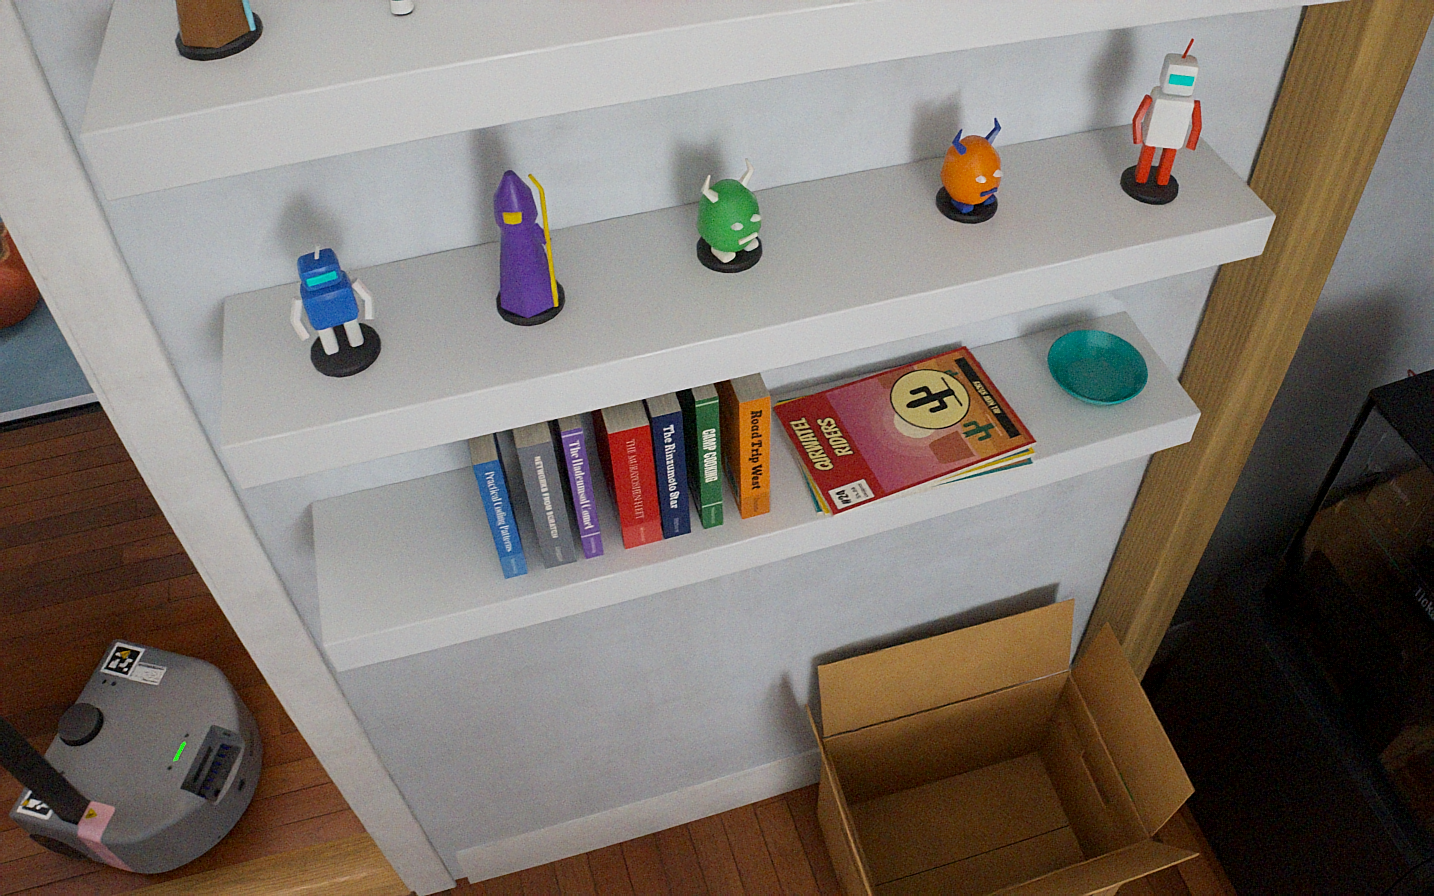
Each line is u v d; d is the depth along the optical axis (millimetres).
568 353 892
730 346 924
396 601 1029
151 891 1698
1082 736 1801
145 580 2127
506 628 1068
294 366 861
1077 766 1840
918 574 1617
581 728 1578
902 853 1863
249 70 662
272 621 1177
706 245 982
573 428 958
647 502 1057
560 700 1509
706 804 1861
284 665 1233
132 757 1710
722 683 1629
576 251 978
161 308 895
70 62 736
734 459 1095
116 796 1660
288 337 883
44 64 729
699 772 1801
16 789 1794
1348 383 1723
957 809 1926
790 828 1892
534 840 1748
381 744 1433
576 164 962
